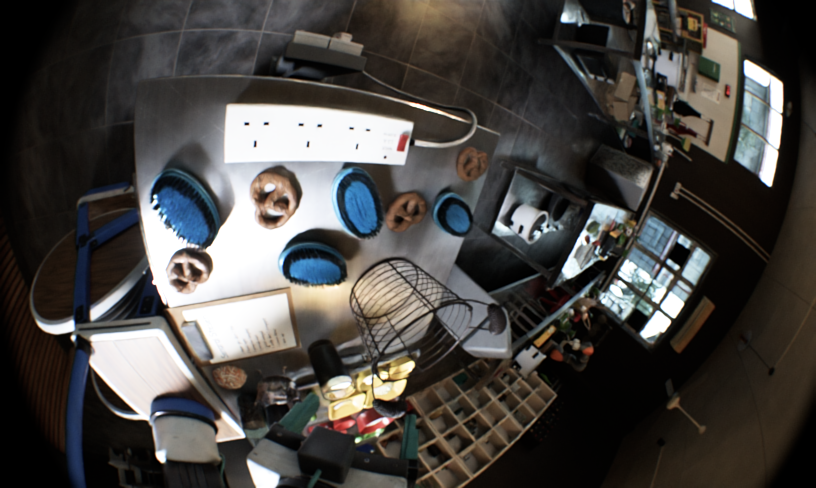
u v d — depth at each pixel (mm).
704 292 2312
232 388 368
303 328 436
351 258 420
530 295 3306
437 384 3689
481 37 1108
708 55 1416
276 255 333
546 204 2118
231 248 284
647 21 626
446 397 3798
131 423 732
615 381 3635
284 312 386
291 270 324
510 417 3300
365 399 723
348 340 532
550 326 2218
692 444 1031
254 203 265
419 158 393
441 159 419
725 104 1502
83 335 107
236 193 257
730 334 1645
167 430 205
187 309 268
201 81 164
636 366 3309
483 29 1081
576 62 1360
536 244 2968
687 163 2480
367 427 850
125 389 180
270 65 698
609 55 1131
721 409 930
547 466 2696
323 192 331
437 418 3395
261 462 99
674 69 755
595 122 2406
